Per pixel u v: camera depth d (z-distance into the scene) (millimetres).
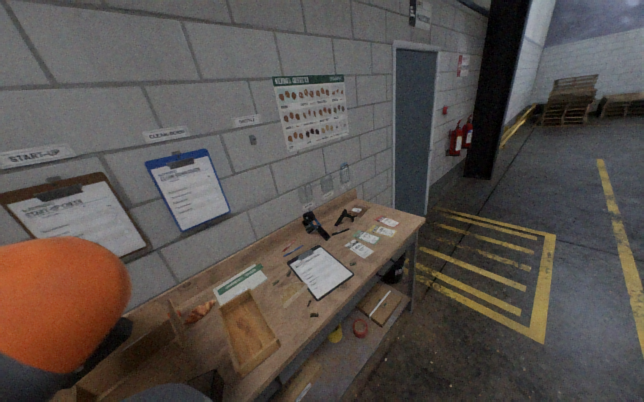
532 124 7457
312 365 1237
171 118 803
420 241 2527
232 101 938
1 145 566
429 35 2000
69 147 646
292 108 1152
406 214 1408
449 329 1567
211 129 906
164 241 879
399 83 1832
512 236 2382
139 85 724
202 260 1006
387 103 1774
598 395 1147
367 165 1777
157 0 706
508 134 5182
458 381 1285
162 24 728
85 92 645
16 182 596
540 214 2678
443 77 2435
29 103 582
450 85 2635
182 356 666
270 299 922
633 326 1419
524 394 1192
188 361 684
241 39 908
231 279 1056
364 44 1427
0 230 596
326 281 966
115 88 686
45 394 148
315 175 1390
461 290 1849
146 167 766
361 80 1488
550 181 3438
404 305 1587
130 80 705
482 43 3117
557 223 2476
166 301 922
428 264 2177
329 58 1252
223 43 866
